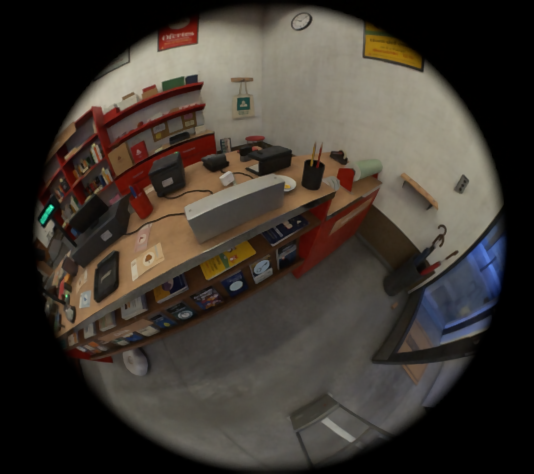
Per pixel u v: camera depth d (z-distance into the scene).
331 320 1.014
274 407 0.542
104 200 1.117
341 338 0.905
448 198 0.454
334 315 1.039
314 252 1.006
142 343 0.515
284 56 0.773
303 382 0.691
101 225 0.292
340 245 1.485
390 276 1.101
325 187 0.560
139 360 0.527
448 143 0.259
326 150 1.372
